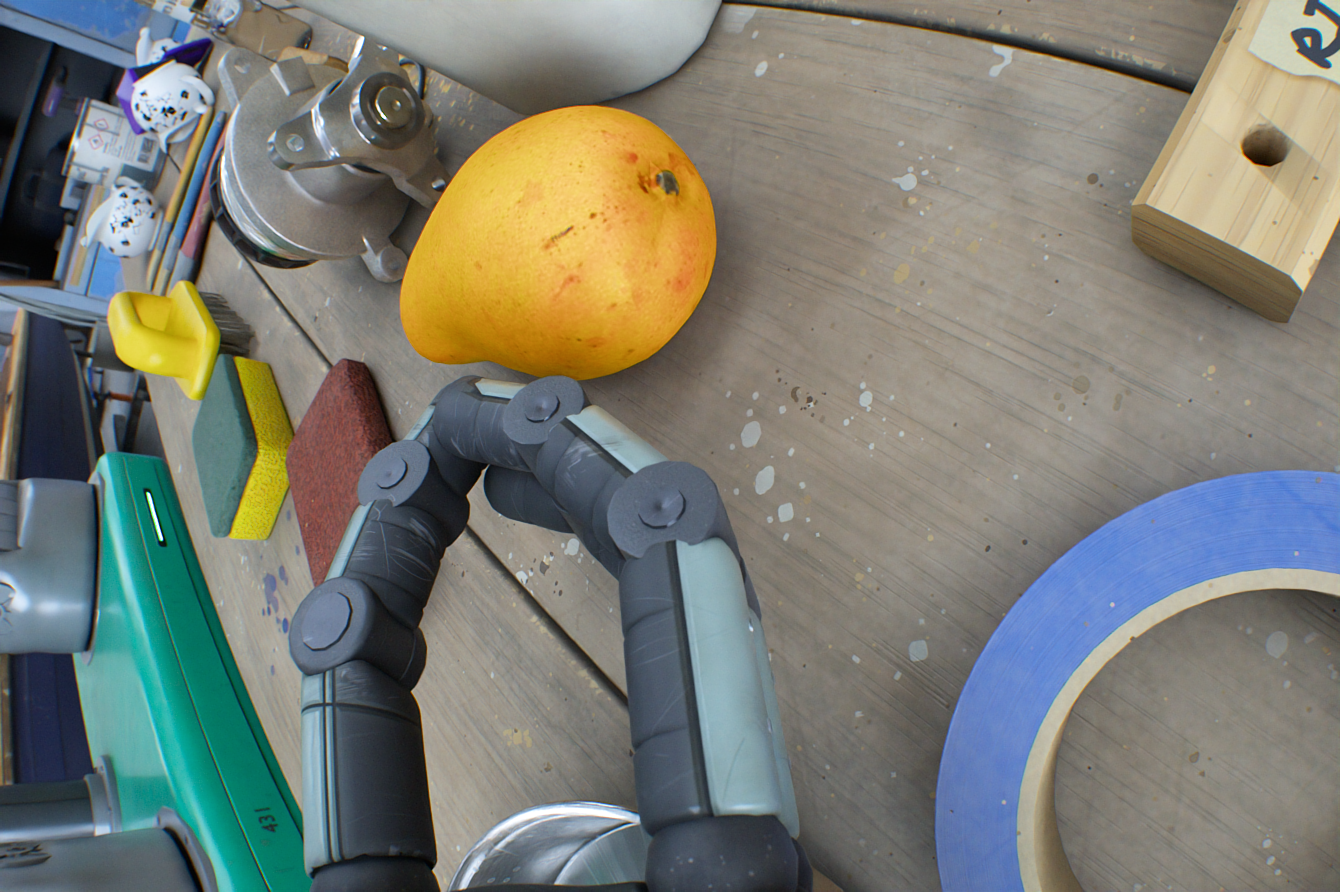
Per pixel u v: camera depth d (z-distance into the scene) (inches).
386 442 10.83
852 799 5.94
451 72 8.53
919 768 5.62
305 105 9.42
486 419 5.12
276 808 13.49
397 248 11.45
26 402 90.55
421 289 7.50
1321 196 3.45
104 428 202.17
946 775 4.56
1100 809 4.67
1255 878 3.85
